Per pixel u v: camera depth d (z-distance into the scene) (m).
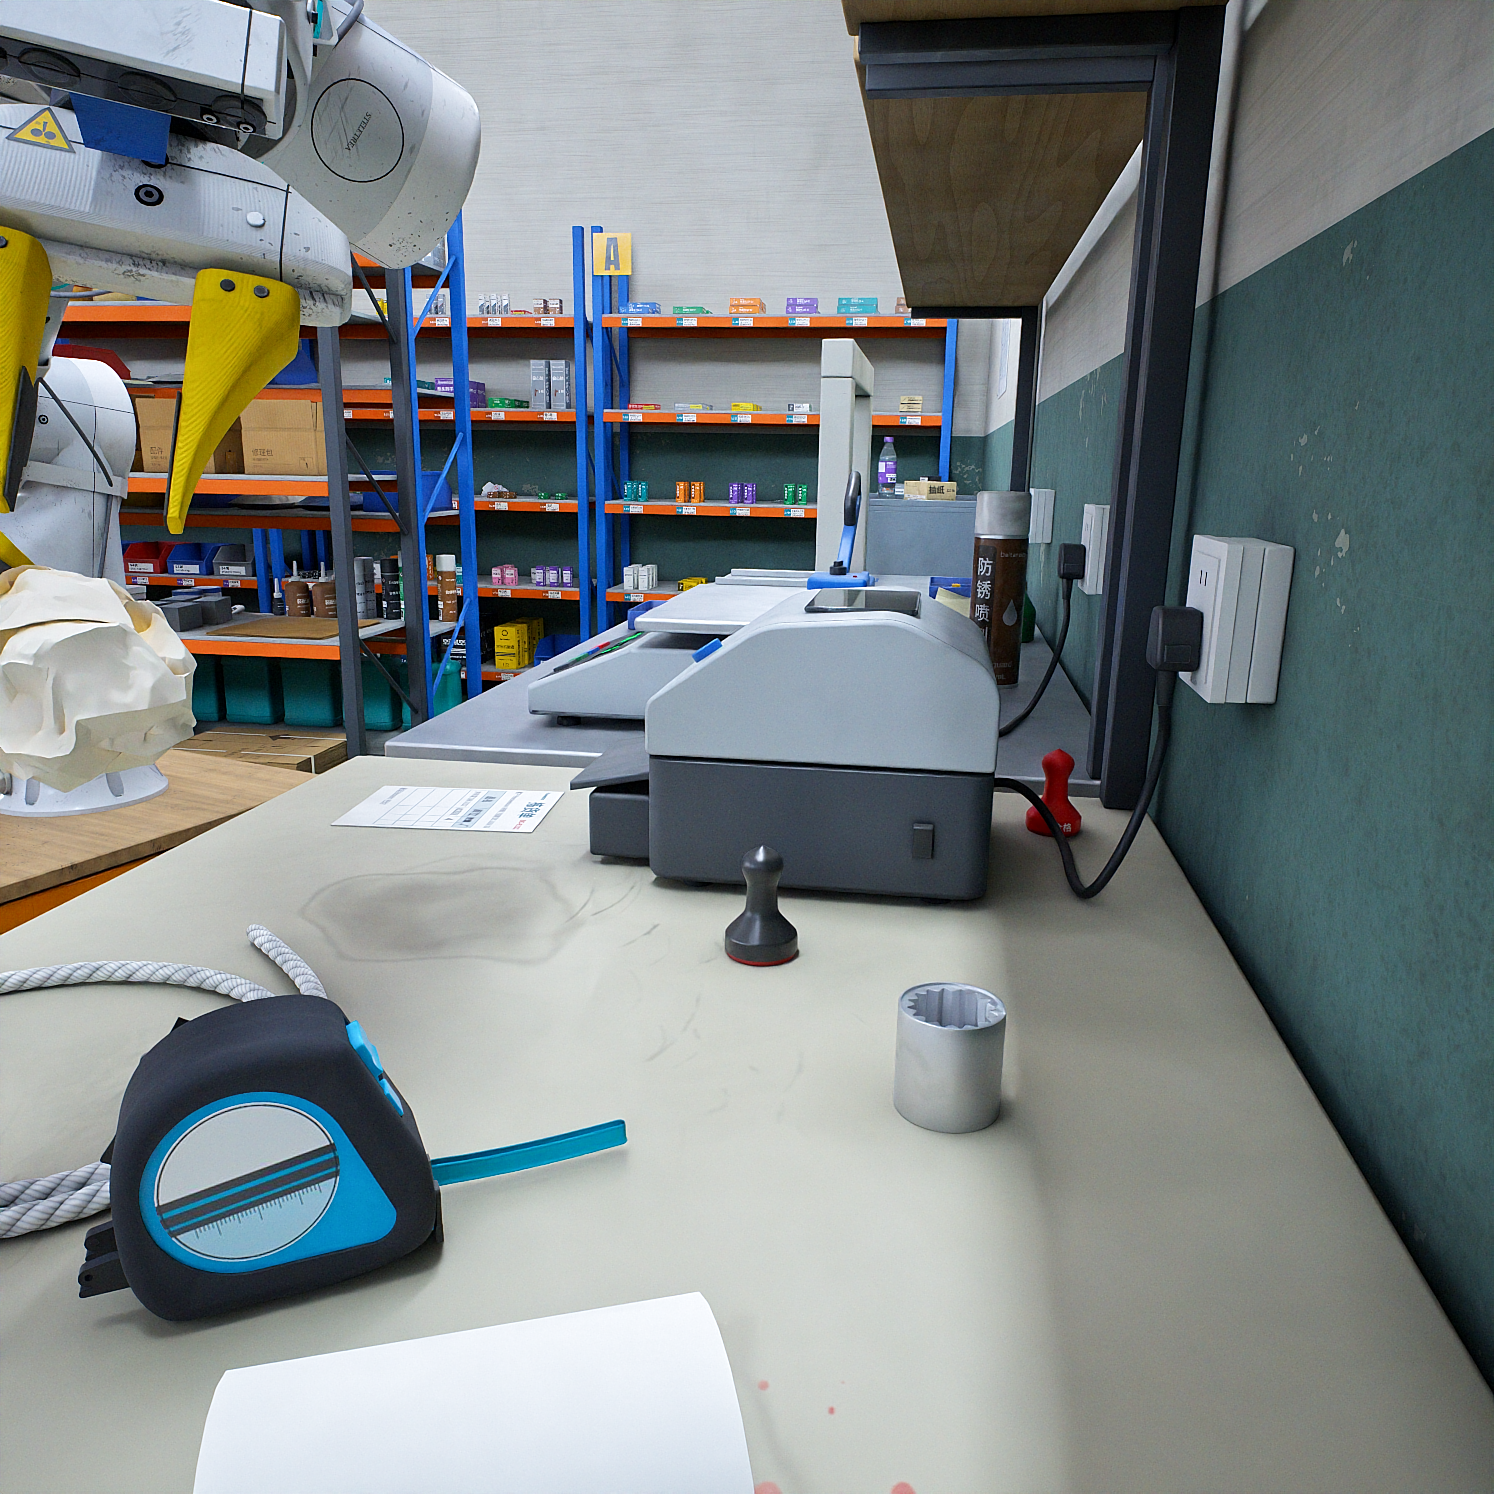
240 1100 0.350
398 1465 0.220
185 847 0.793
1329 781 0.542
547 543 5.587
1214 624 0.634
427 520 3.996
